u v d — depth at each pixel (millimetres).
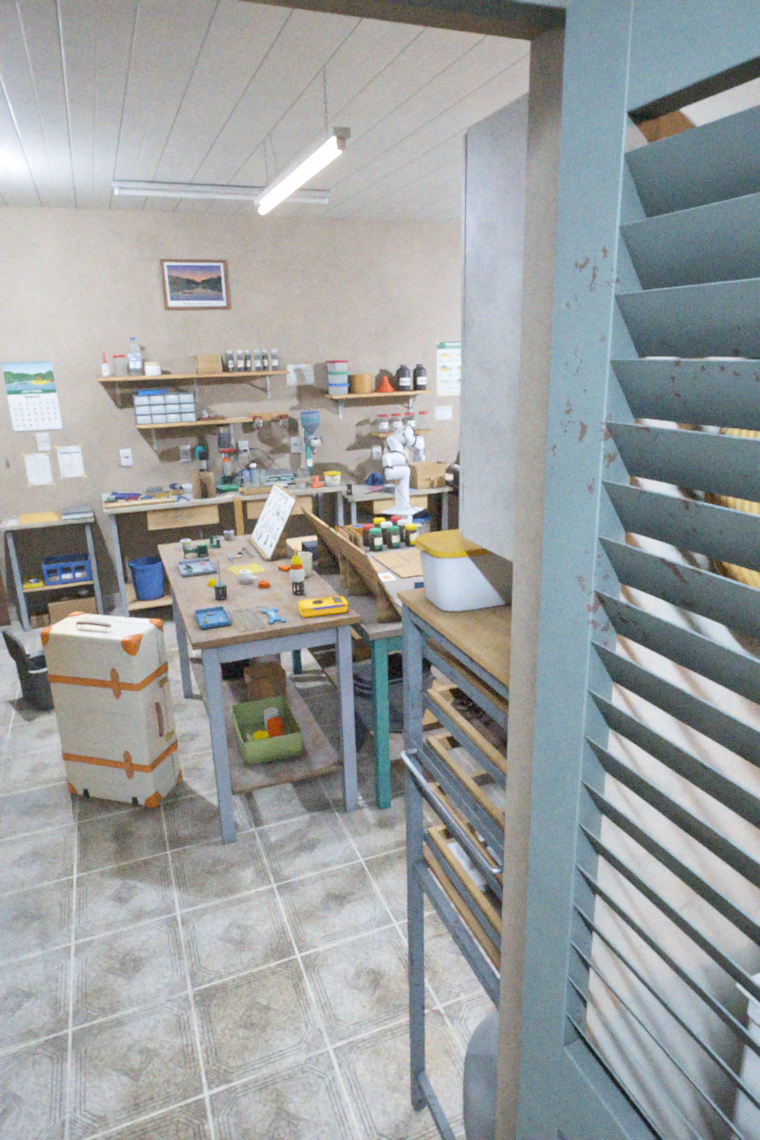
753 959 1013
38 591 5118
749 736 489
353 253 5270
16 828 2875
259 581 3007
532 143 715
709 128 444
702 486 518
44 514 4814
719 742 539
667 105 485
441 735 1469
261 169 3687
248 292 5080
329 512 5759
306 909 2420
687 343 508
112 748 2926
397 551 3683
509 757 934
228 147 3269
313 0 604
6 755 3400
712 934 960
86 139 3089
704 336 491
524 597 845
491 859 1272
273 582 3059
